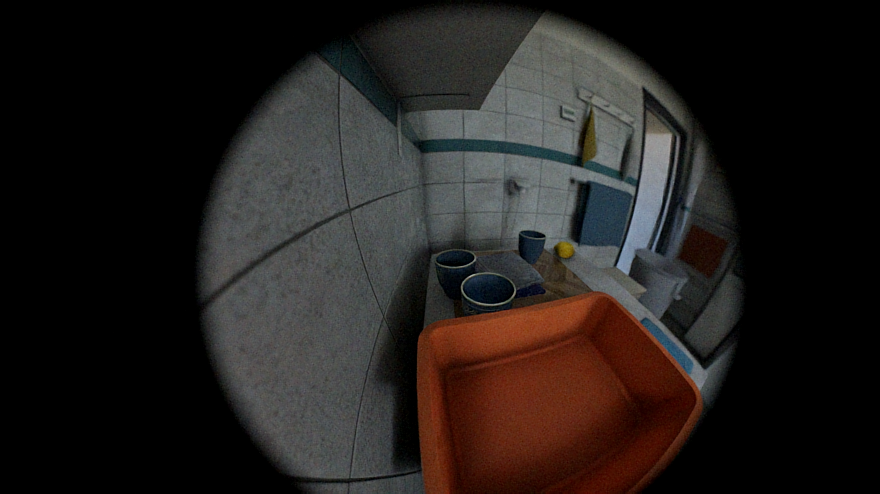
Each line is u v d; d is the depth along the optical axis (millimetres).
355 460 71
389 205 268
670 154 775
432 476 58
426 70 150
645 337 138
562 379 189
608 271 942
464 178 723
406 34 69
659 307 832
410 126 383
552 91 502
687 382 71
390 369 208
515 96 522
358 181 153
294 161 60
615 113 532
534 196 811
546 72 439
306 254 84
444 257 342
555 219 897
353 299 146
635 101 467
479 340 193
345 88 80
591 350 222
